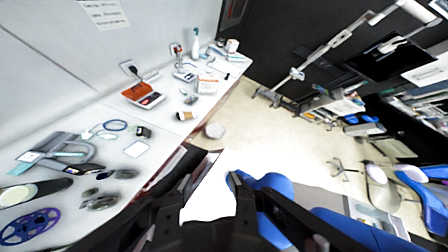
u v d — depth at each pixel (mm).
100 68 449
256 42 1662
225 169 650
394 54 1068
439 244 1925
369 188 1986
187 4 598
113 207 368
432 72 1157
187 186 98
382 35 1178
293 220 56
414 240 1792
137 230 64
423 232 1940
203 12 737
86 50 382
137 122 517
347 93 1643
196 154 1354
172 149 510
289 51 1616
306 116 2322
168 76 706
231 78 903
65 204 340
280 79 2081
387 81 1525
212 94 752
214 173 621
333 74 1656
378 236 192
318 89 1553
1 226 291
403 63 1102
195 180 1043
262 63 1924
